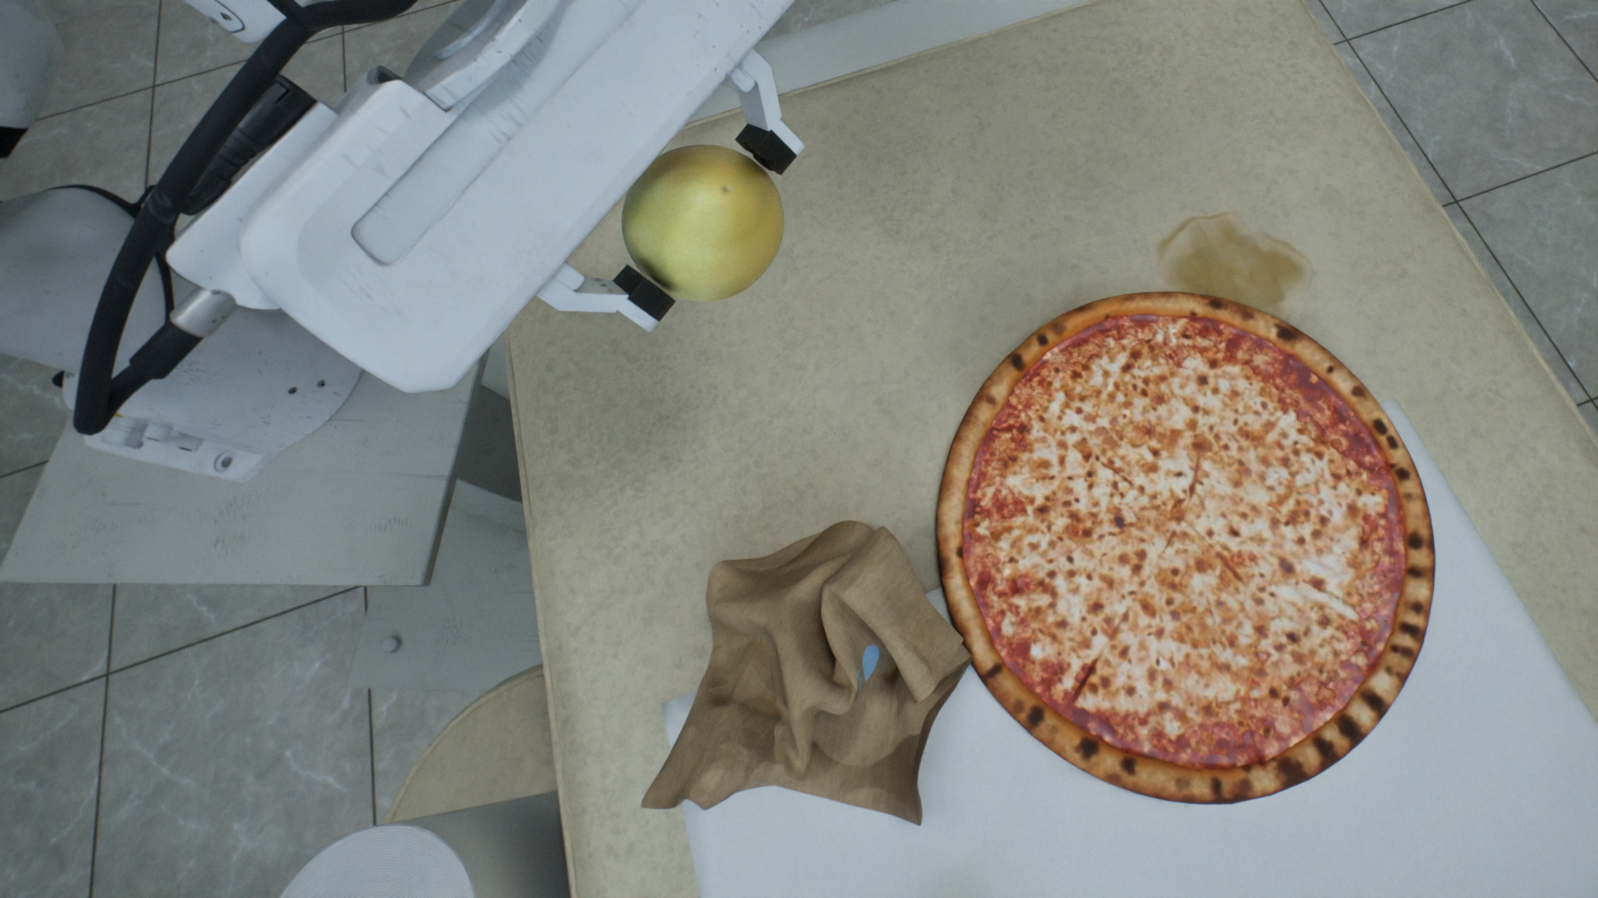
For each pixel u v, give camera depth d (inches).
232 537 28.00
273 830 43.96
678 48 11.95
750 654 20.47
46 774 45.50
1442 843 19.23
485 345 11.41
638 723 21.02
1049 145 27.42
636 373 24.80
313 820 44.07
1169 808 19.74
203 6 9.02
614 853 19.92
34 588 49.57
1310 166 26.71
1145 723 20.25
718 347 25.02
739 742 18.59
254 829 44.02
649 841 19.99
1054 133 27.60
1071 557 21.76
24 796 45.11
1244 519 21.99
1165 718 20.19
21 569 27.86
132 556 27.88
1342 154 26.84
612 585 22.40
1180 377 23.63
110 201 23.46
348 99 10.52
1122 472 22.61
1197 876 19.18
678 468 23.58
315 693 46.58
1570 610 21.15
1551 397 23.42
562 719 21.31
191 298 9.92
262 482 28.72
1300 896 18.94
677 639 21.77
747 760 18.39
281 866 43.28
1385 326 24.41
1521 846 19.15
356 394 29.89
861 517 22.81
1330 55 28.60
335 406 29.54
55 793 45.10
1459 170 56.91
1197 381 23.57
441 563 48.69
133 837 44.10
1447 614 21.17
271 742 45.67
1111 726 20.25
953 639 20.46
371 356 10.61
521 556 48.66
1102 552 21.82
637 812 20.24
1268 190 26.41
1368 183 26.37
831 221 26.63
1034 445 23.02
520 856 20.23
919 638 19.80
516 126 11.05
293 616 48.30
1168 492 22.36
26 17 20.23
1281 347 23.89
